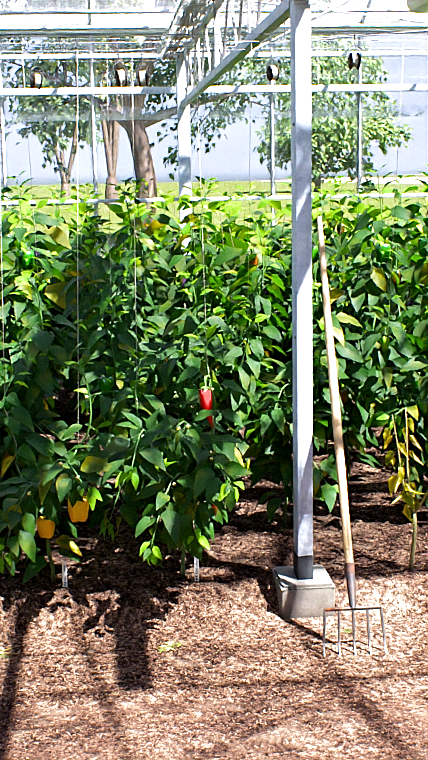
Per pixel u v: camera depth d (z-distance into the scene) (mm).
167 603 4590
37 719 3736
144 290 5810
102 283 5944
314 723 3676
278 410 5104
